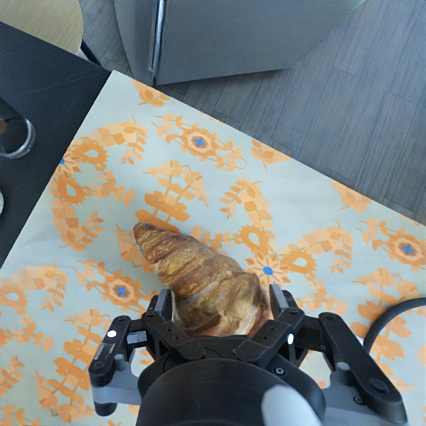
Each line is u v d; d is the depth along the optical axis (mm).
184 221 280
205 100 1253
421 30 1255
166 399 107
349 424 122
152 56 1022
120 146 297
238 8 778
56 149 302
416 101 1195
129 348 197
